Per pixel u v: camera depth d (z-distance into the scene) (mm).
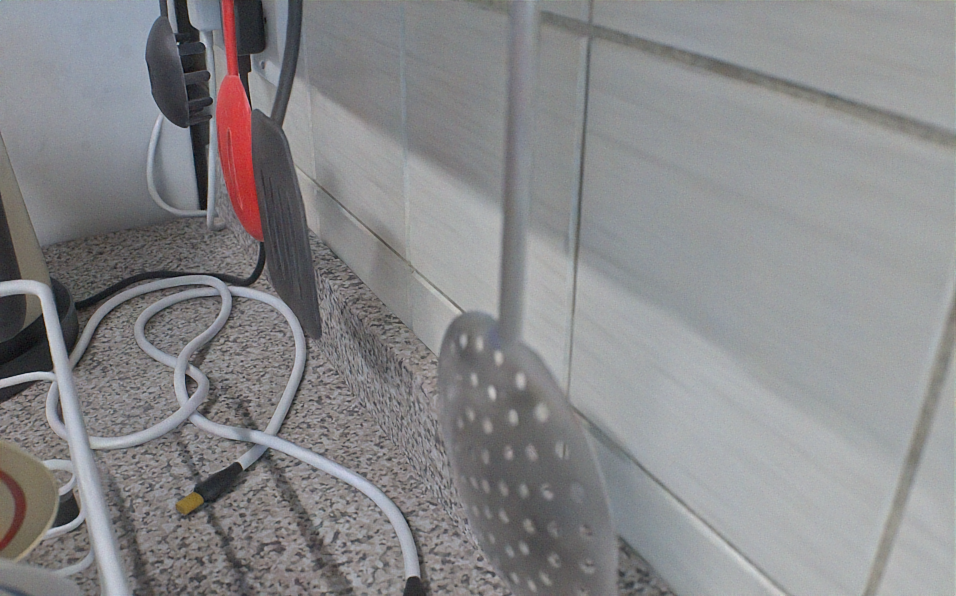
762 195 238
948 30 178
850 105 208
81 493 361
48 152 727
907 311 204
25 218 554
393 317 497
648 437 312
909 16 185
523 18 203
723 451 277
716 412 276
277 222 415
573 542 235
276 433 501
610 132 292
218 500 452
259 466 478
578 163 315
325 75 524
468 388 264
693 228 266
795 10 213
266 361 576
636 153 282
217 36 709
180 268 702
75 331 593
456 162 397
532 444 237
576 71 301
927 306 199
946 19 177
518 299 236
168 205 803
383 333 480
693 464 292
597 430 346
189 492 457
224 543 423
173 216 809
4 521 309
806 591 256
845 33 201
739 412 266
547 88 319
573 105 307
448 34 376
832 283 223
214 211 732
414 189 445
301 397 539
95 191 762
